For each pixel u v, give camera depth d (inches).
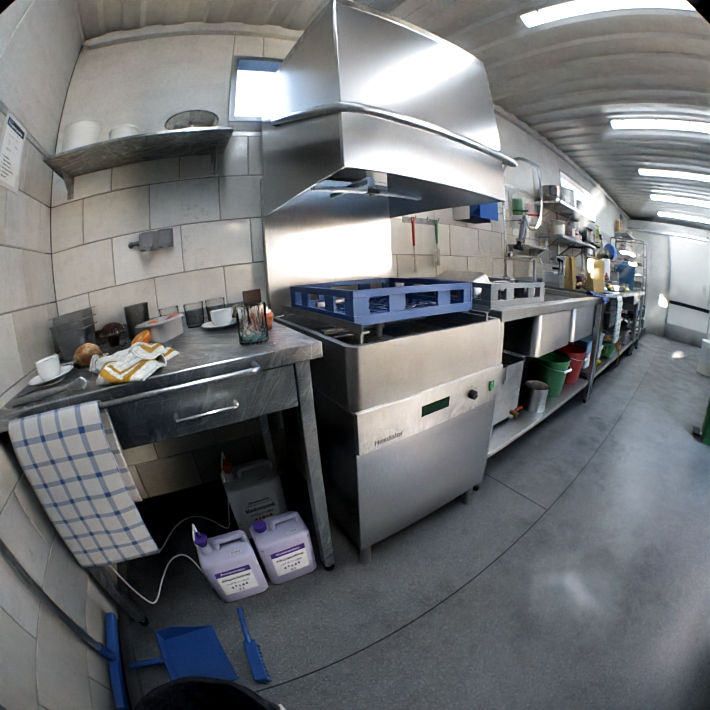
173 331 36.93
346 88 20.94
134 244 37.72
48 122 19.19
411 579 37.88
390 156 25.27
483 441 46.47
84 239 33.56
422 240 65.86
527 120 71.93
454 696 19.45
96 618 18.92
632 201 126.23
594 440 63.23
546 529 41.88
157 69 28.37
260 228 48.39
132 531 20.53
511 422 63.25
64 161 22.89
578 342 87.77
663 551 27.09
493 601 31.66
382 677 23.46
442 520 48.79
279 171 36.39
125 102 28.40
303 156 29.53
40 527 17.52
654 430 60.21
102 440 18.26
